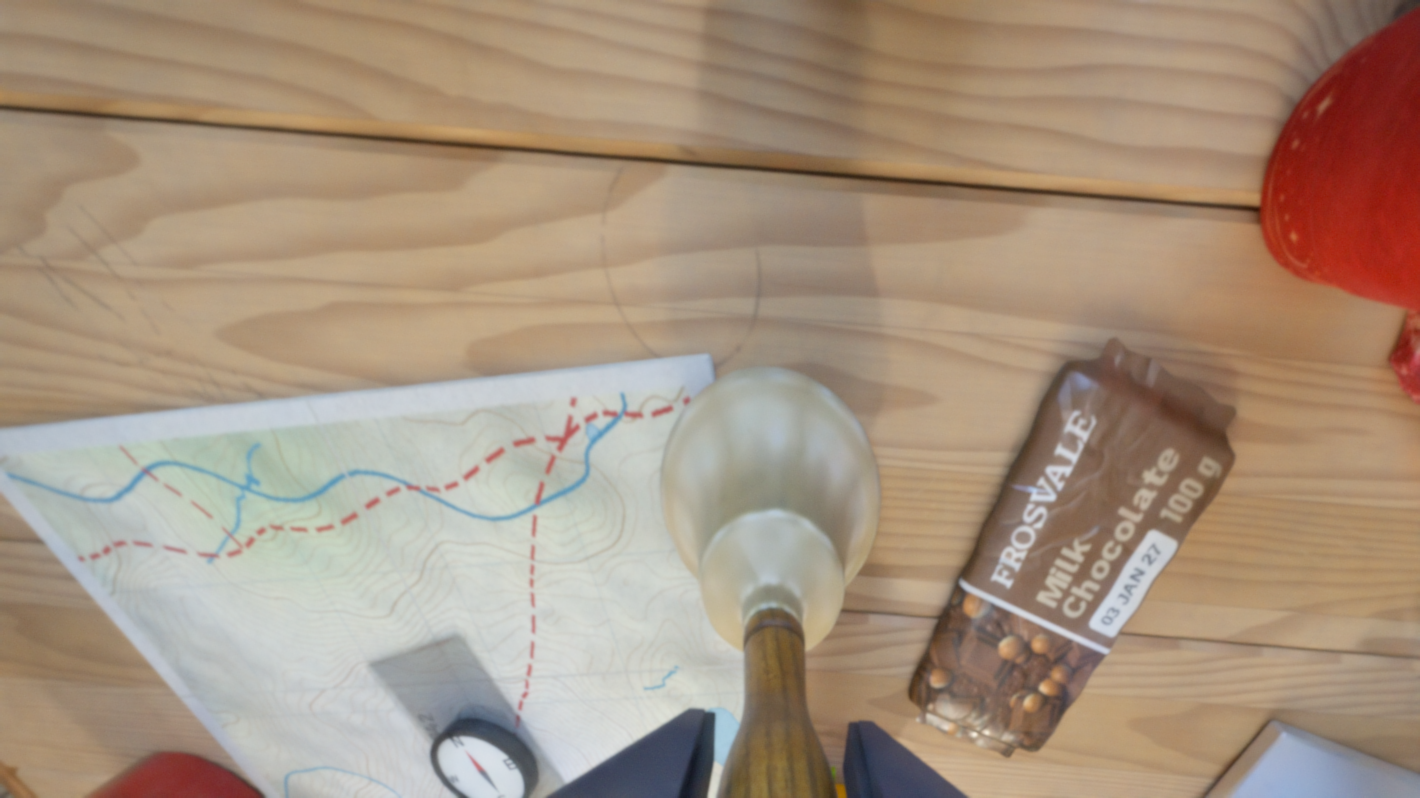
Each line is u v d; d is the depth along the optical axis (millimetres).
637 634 253
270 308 194
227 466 221
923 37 152
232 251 186
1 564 253
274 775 314
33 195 180
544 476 217
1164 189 167
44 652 279
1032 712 257
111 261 189
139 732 305
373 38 157
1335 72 141
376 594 249
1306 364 188
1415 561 222
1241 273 176
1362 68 131
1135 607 227
